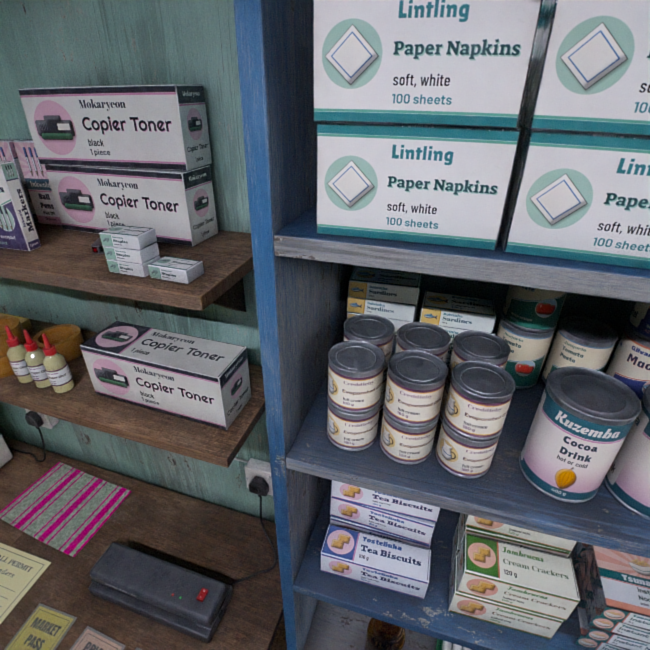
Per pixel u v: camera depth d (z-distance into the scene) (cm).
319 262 51.0
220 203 74.1
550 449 42.9
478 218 31.7
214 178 72.1
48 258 63.9
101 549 107.0
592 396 41.4
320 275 52.3
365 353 48.2
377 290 61.3
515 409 57.6
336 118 31.0
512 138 28.5
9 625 90.3
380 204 33.2
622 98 25.3
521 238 31.4
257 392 82.3
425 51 27.4
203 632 87.6
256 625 92.0
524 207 30.3
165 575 94.1
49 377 79.2
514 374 60.5
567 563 56.1
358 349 48.9
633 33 23.7
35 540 108.6
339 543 65.8
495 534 60.2
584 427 39.4
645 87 24.7
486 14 25.5
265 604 96.0
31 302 104.6
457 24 26.1
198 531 112.1
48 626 90.4
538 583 53.9
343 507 67.8
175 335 78.2
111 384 77.6
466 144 29.4
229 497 119.7
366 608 62.1
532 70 31.8
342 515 68.9
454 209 31.9
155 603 89.8
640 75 24.5
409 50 27.6
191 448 69.4
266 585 99.8
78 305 99.4
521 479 47.2
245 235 73.7
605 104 25.8
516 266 30.9
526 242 31.4
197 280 56.6
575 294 62.9
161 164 63.6
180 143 61.1
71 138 65.7
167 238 69.2
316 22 28.2
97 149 65.4
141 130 61.8
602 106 25.9
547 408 42.6
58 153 67.8
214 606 88.7
